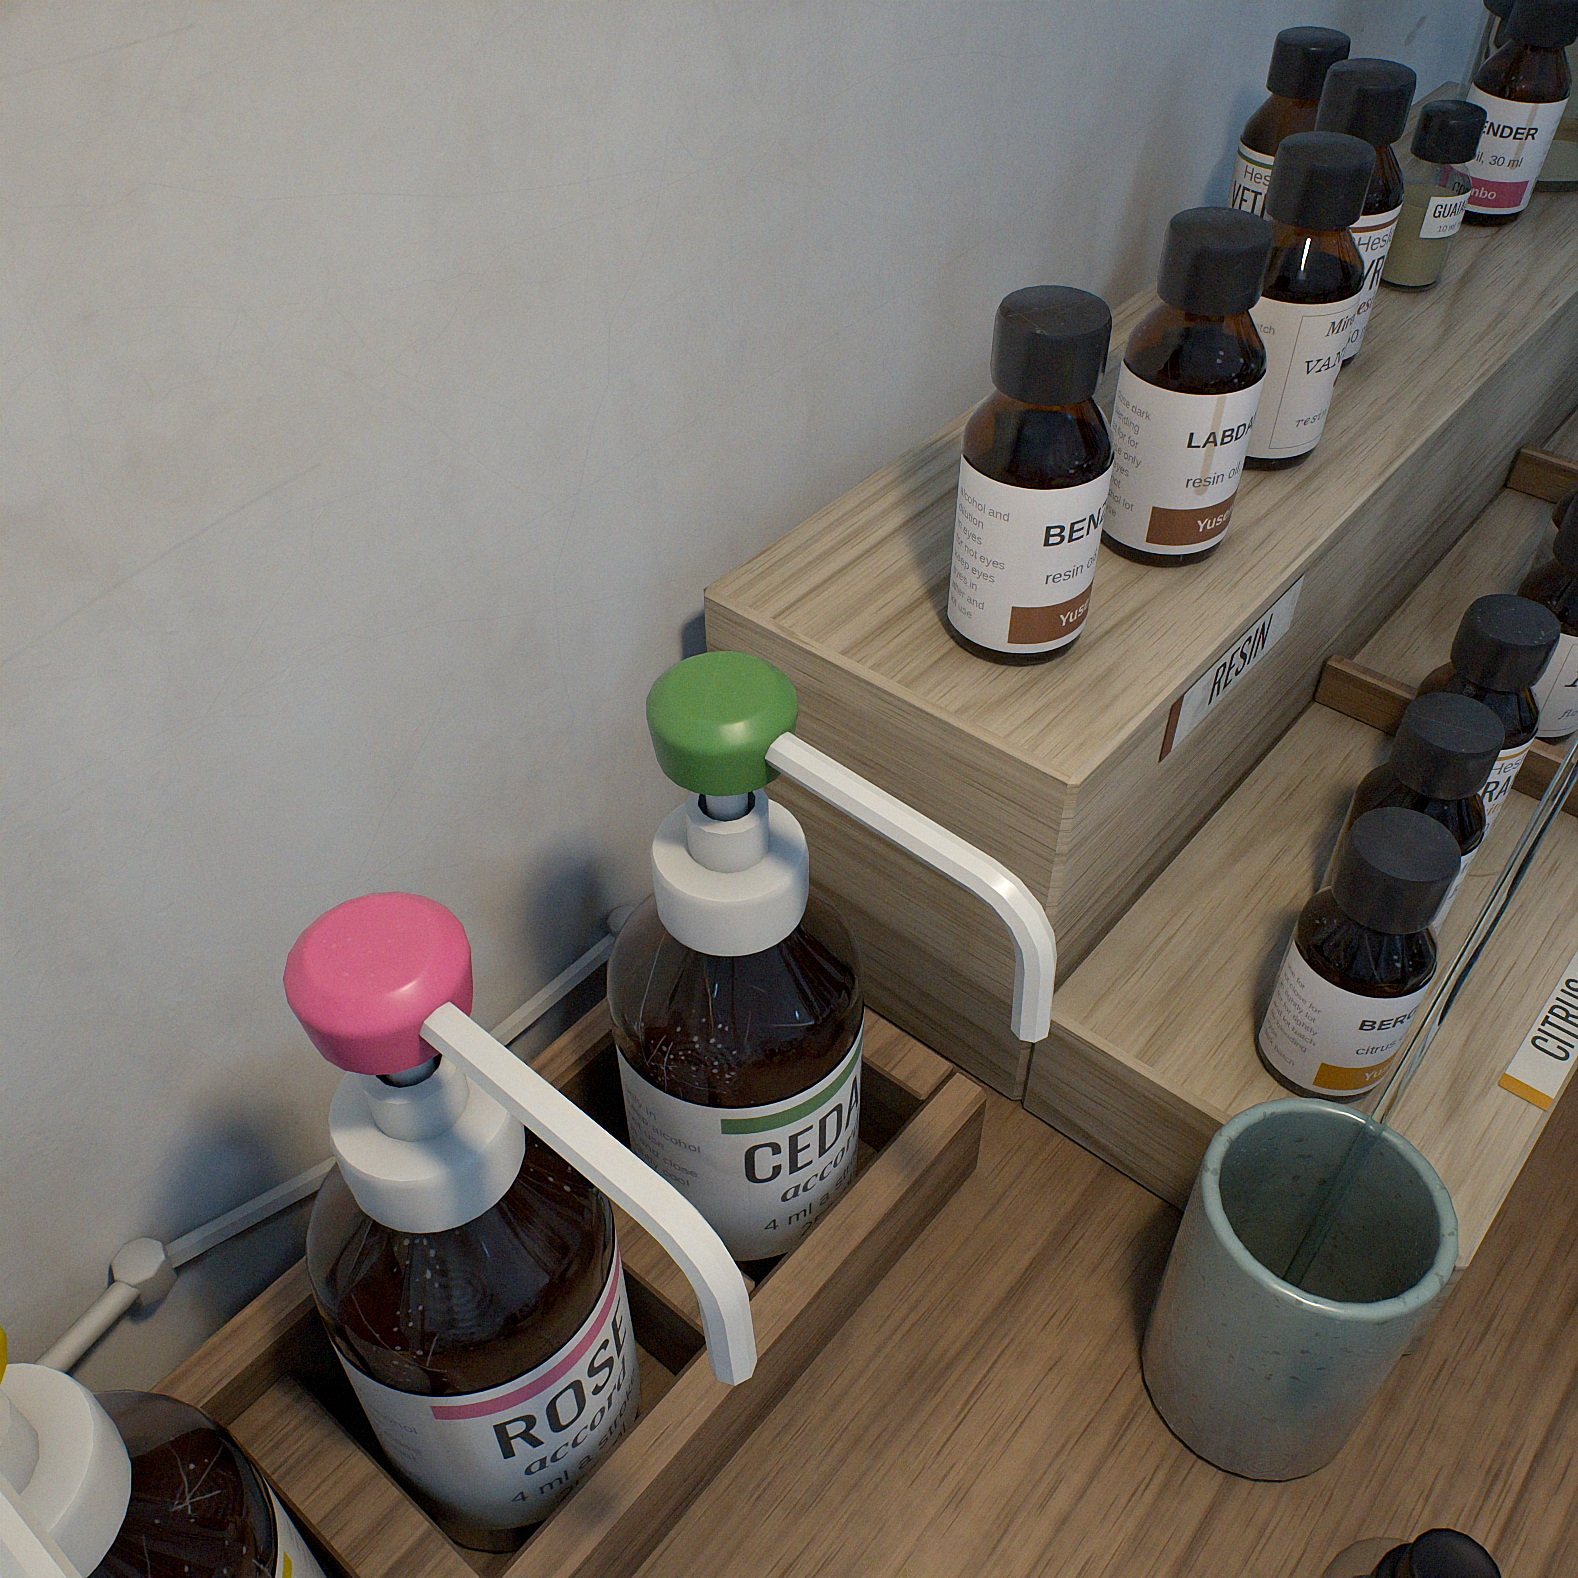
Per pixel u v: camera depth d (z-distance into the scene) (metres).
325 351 0.297
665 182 0.349
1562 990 0.404
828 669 0.382
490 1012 0.450
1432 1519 0.353
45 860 0.300
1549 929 0.420
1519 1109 0.377
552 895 0.447
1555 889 0.431
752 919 0.311
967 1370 0.379
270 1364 0.335
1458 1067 0.386
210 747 0.319
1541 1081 0.383
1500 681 0.397
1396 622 0.524
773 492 0.442
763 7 0.349
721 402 0.403
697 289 0.375
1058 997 0.404
